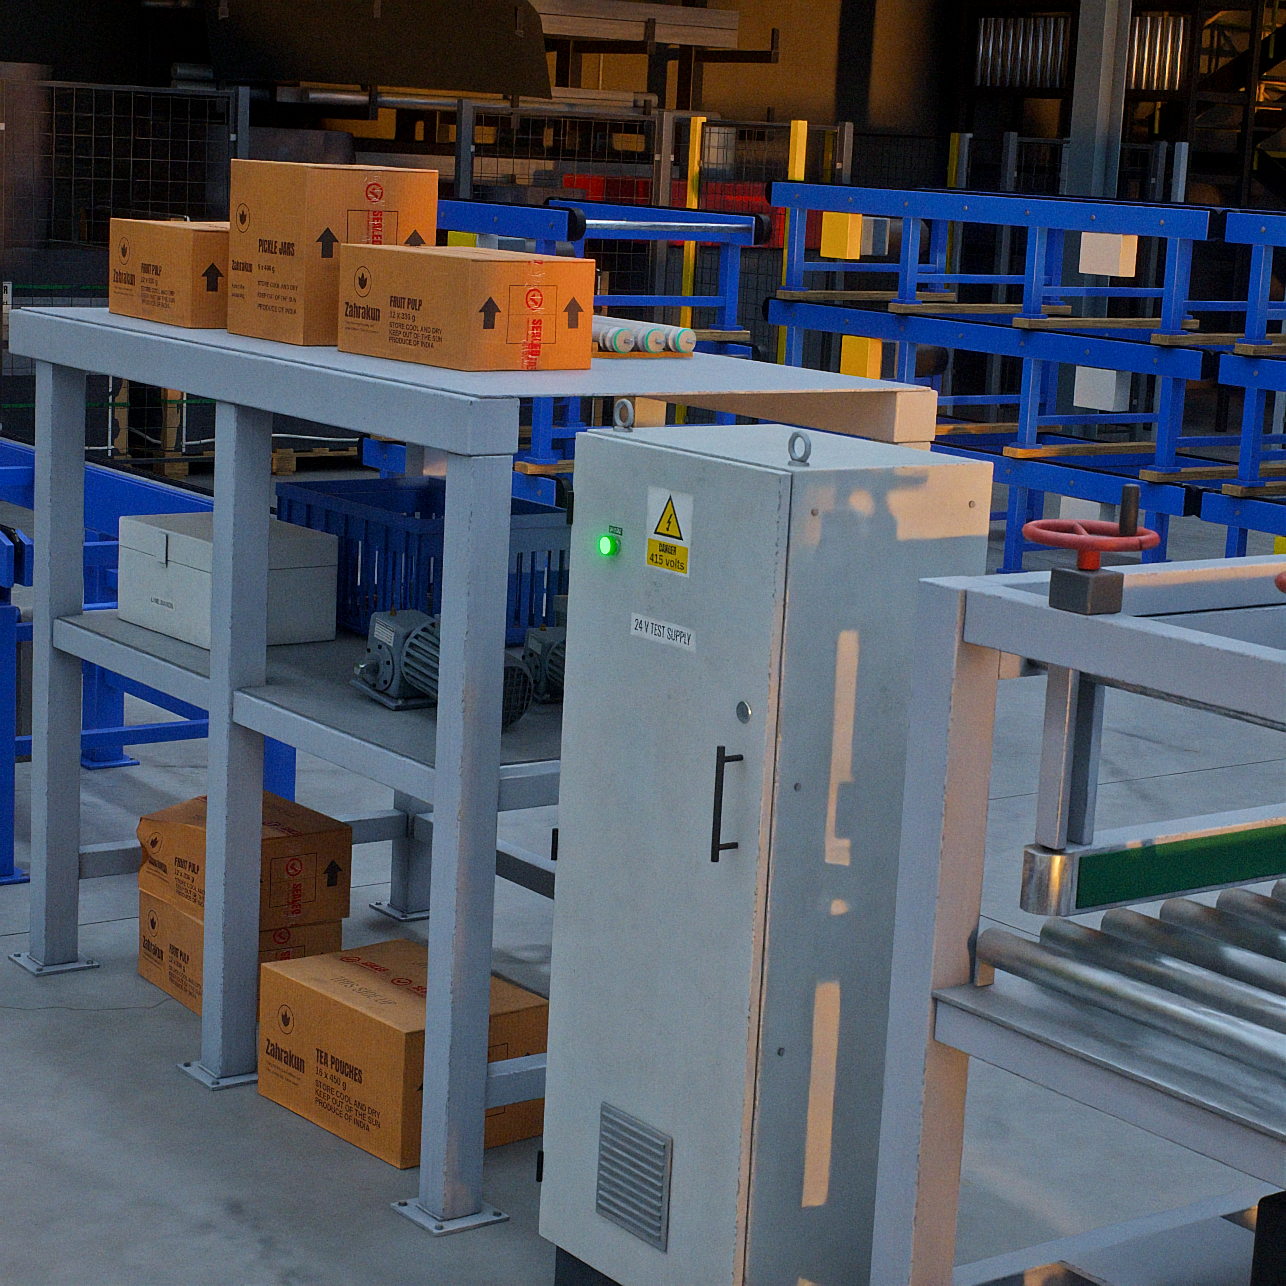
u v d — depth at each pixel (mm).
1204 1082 3251
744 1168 3951
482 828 4567
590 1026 4227
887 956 4044
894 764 3985
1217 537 13904
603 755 4151
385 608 5667
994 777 8257
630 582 4065
